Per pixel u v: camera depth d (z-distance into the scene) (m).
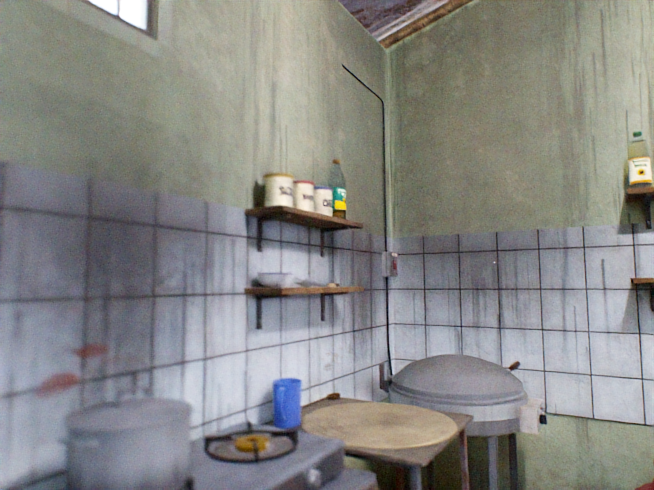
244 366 1.647
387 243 2.742
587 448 2.218
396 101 2.860
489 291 2.491
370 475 1.322
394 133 2.851
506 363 2.422
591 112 2.310
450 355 2.220
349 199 2.388
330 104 2.273
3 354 1.005
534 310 2.371
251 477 1.079
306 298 1.997
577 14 2.374
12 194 1.036
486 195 2.542
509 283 2.442
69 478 0.881
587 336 2.244
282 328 1.844
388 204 2.804
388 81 2.897
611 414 2.172
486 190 2.544
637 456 2.116
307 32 2.128
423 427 1.609
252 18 1.797
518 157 2.471
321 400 2.016
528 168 2.442
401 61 2.862
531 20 2.487
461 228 2.600
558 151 2.374
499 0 2.581
